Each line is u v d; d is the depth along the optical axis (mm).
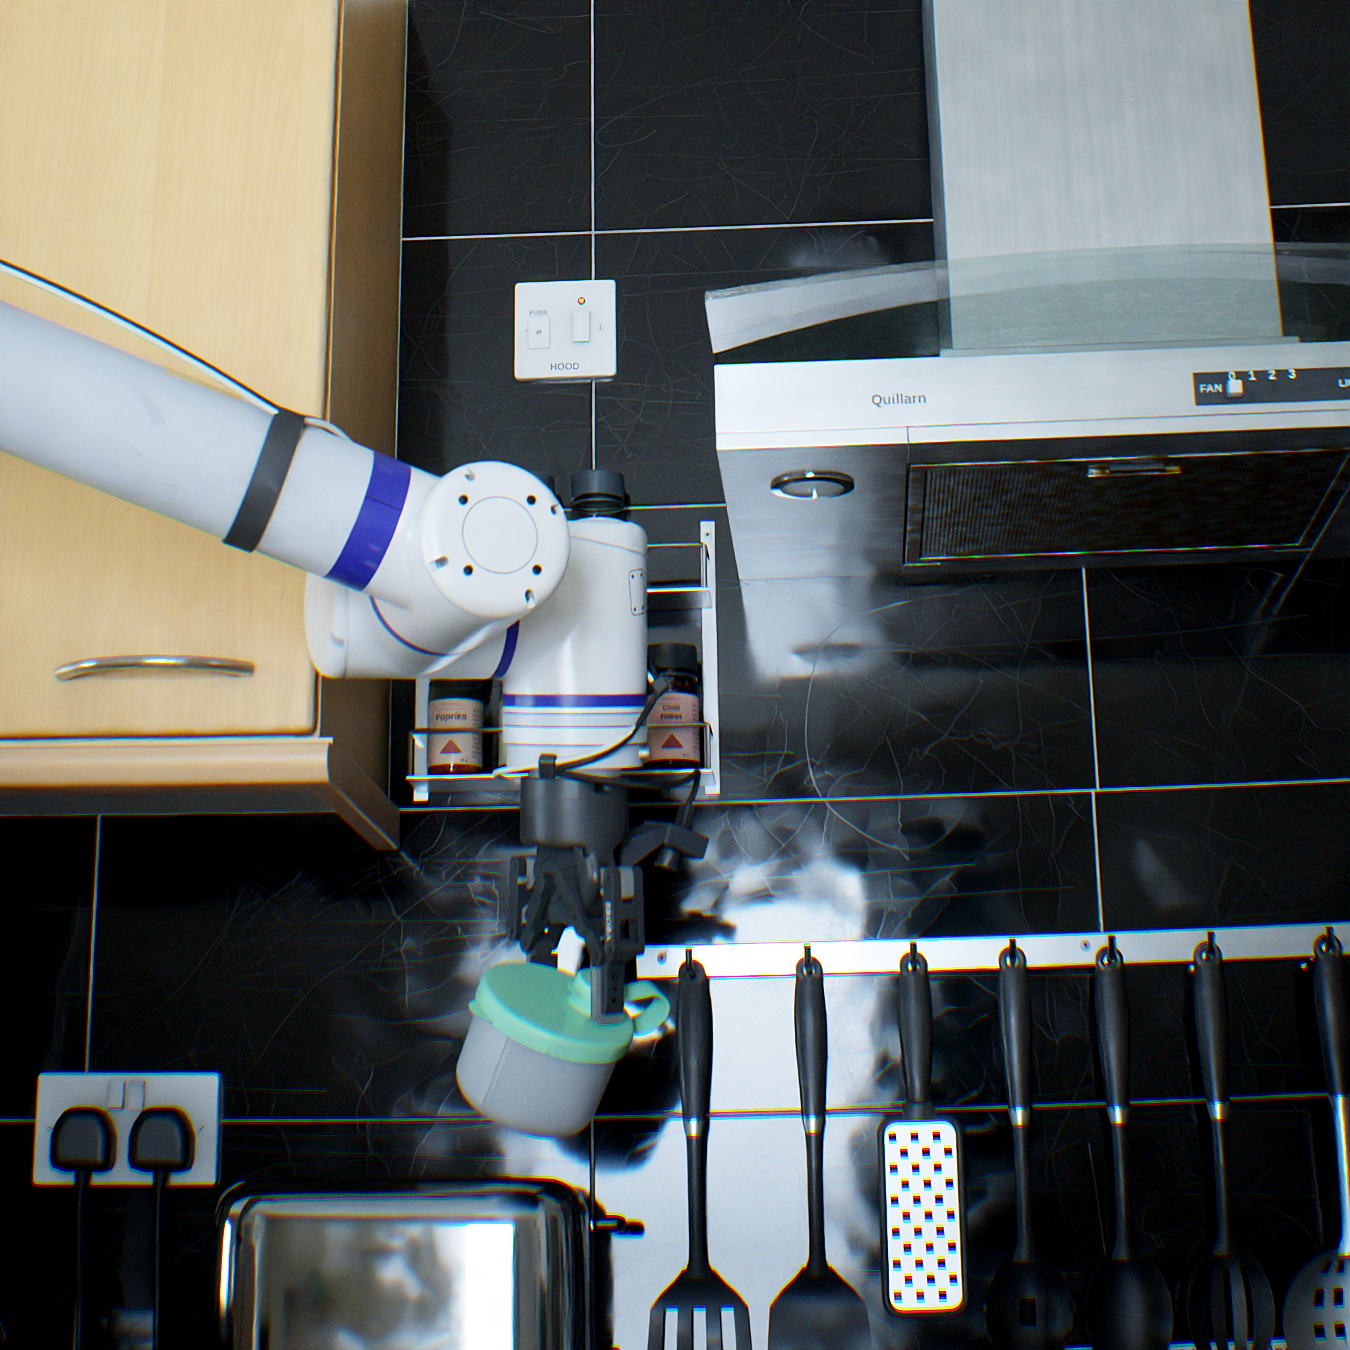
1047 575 2272
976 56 2203
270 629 1969
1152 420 1930
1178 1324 2036
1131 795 2197
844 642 2259
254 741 1944
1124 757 2209
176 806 2212
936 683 2242
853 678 2247
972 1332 2042
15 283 2085
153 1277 2089
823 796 2211
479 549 1722
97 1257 2097
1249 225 2133
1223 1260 2024
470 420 2352
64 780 1927
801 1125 2110
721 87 2461
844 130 2439
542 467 2333
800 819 2205
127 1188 2117
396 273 2398
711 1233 2082
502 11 2503
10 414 1682
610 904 1845
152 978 2181
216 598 1980
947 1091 2114
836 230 2402
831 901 2177
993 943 2152
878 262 2388
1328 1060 2047
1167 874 2171
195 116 2132
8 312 1703
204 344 2057
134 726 1946
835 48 2470
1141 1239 2062
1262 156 2155
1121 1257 2026
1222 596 2256
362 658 1844
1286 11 2460
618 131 2450
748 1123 2113
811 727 2233
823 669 2252
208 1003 2171
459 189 2437
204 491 1710
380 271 2313
